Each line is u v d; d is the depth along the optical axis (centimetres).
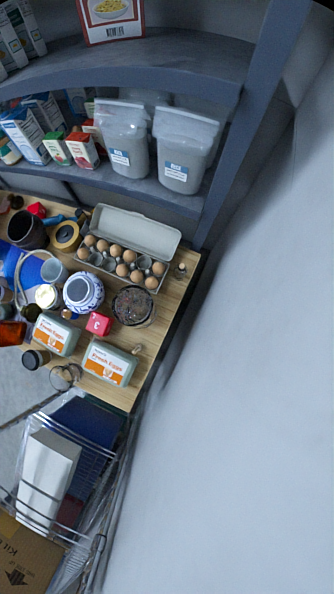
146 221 56.4
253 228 42.1
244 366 20.7
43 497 42.9
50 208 63.5
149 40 13.9
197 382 35.5
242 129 17.6
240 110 14.9
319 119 16.1
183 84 13.0
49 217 58.8
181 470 20.5
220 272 65.0
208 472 15.1
